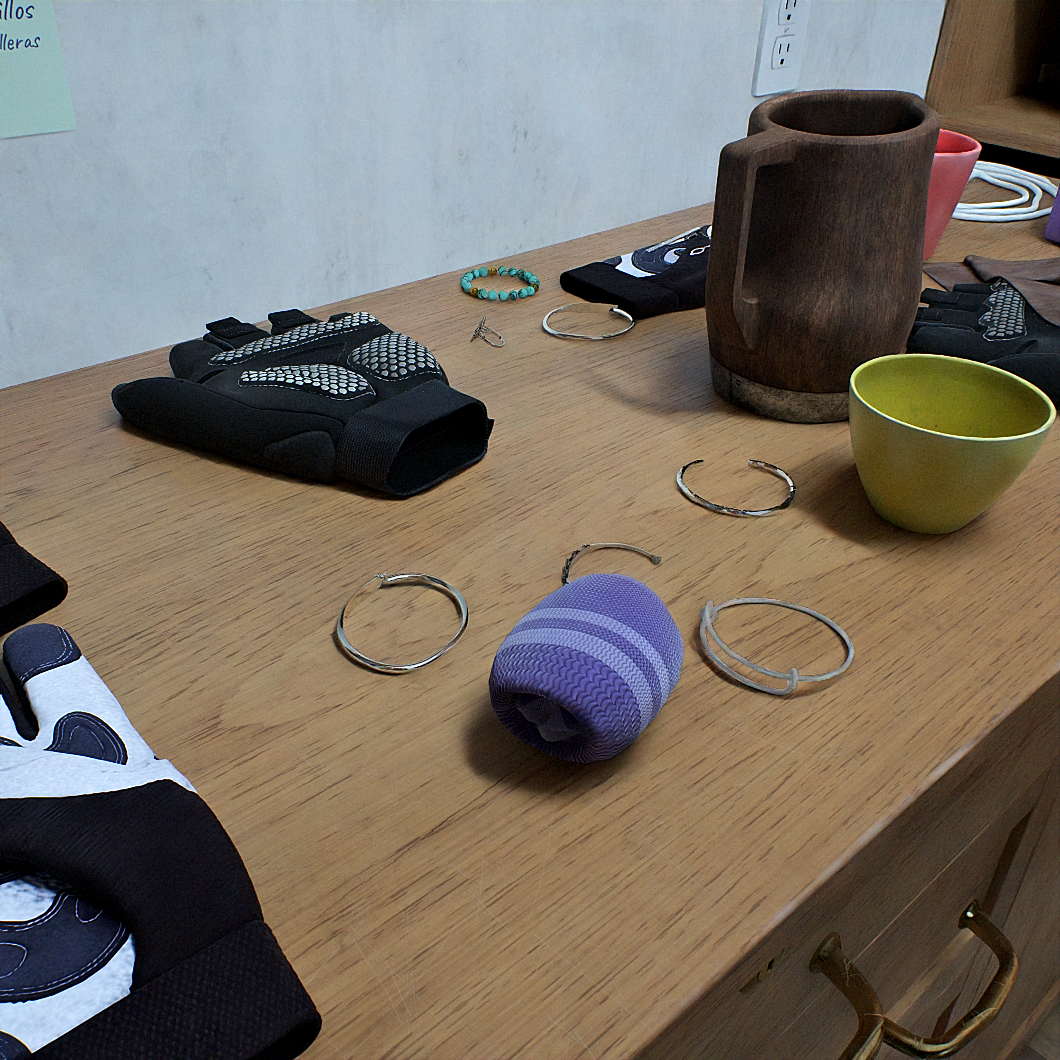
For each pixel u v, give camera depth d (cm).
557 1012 34.1
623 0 90.5
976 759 46.2
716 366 70.6
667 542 56.7
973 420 60.6
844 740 44.7
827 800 41.9
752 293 64.4
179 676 46.6
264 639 48.8
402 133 81.3
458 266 90.5
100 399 68.0
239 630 49.3
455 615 50.8
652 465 63.5
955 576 55.0
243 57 70.7
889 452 54.8
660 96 98.3
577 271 86.3
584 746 41.3
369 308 82.2
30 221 66.1
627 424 67.8
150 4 65.5
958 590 54.0
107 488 59.2
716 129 105.5
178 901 34.6
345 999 34.2
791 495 60.4
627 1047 33.2
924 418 61.7
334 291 83.1
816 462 64.5
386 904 37.2
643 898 37.8
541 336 78.9
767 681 47.7
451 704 45.7
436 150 84.0
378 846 39.3
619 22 91.2
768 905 37.7
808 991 50.6
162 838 35.8
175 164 70.6
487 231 91.1
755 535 57.5
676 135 101.9
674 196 105.5
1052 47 139.9
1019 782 62.5
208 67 69.4
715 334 69.1
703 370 74.9
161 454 62.5
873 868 49.3
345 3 73.9
